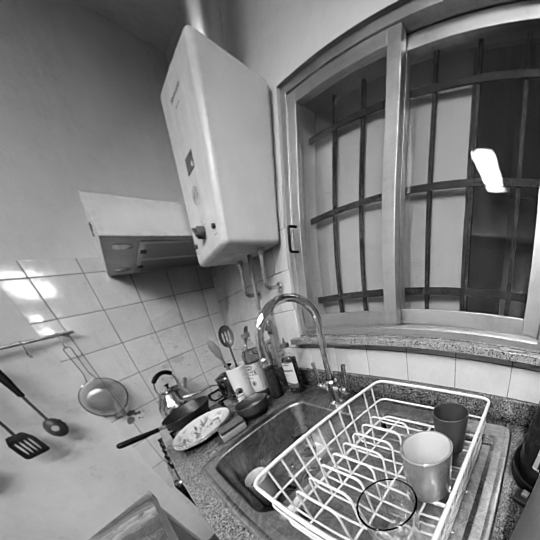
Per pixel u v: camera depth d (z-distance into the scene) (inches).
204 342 25.85
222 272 21.35
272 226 14.68
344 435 25.11
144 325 13.46
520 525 7.95
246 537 9.77
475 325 20.95
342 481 14.21
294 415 24.84
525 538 7.33
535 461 14.59
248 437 18.34
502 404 22.24
